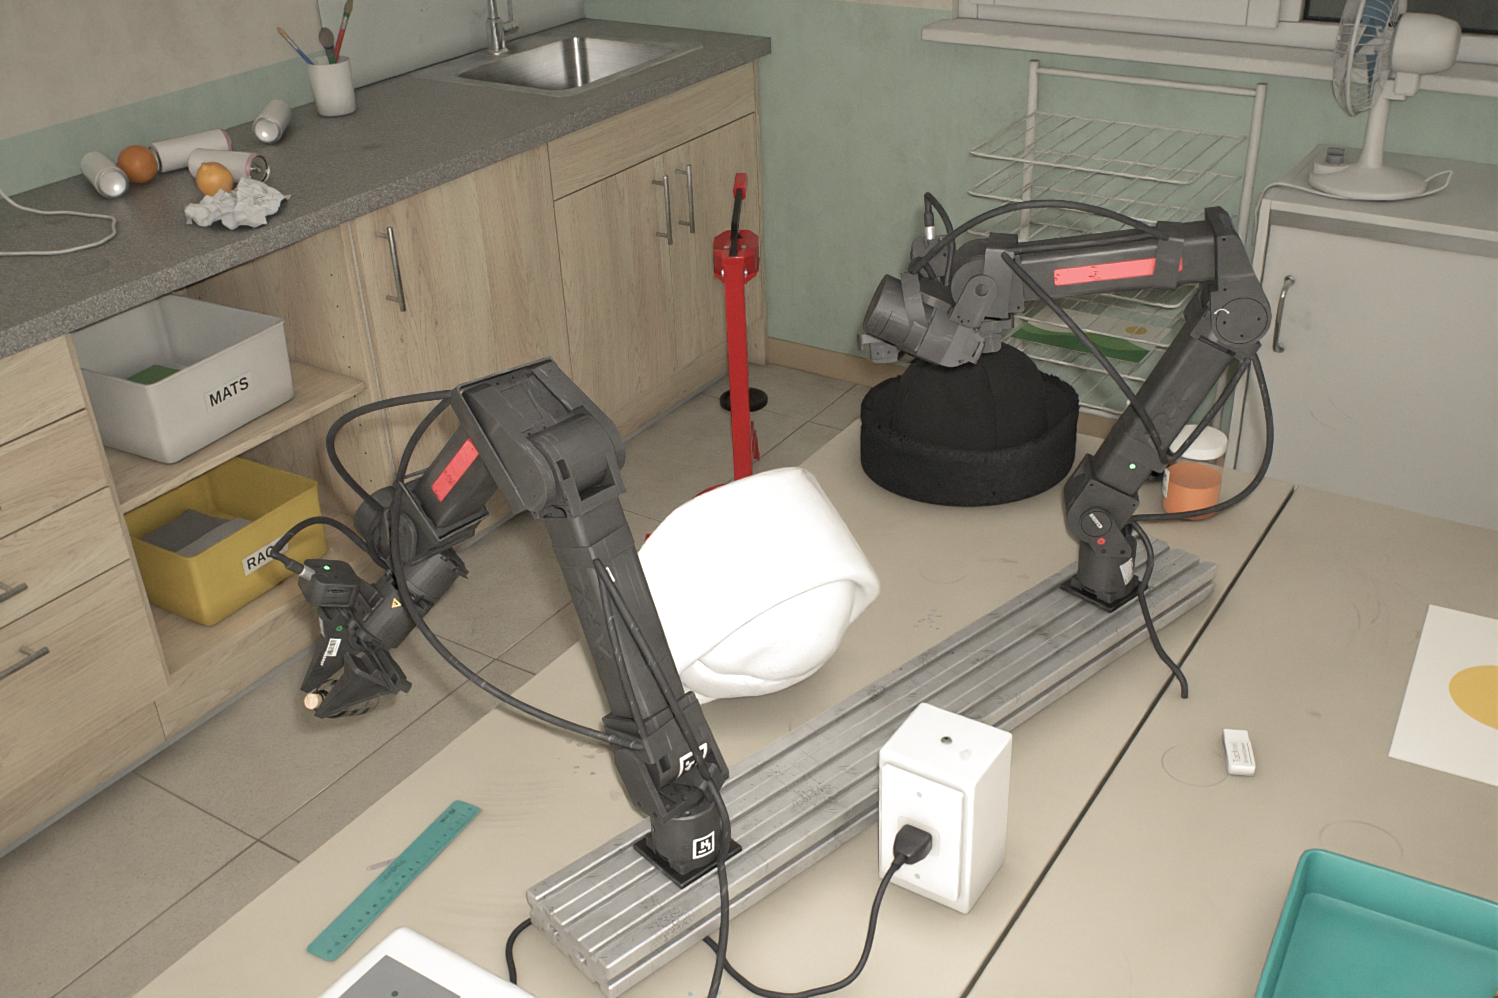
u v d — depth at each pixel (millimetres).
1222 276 1391
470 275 2977
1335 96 2670
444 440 3032
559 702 1560
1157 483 1920
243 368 2653
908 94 3482
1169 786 1407
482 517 1358
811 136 3684
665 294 3574
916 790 1224
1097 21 3178
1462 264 2580
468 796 1434
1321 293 2741
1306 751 1443
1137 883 1297
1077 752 1455
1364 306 2707
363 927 1283
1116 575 1585
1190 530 1814
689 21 3737
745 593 1387
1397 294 2665
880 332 1480
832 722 1449
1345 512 1837
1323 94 2962
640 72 3347
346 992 1098
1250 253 3189
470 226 2942
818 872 1325
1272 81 3006
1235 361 3317
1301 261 2736
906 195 3605
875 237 3709
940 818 1222
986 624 1579
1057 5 3190
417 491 1336
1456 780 1398
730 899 1273
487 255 3005
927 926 1263
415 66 3449
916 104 3481
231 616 2763
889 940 1251
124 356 2843
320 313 2829
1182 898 1280
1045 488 1905
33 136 2716
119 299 2268
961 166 3487
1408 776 1406
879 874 1311
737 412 3109
